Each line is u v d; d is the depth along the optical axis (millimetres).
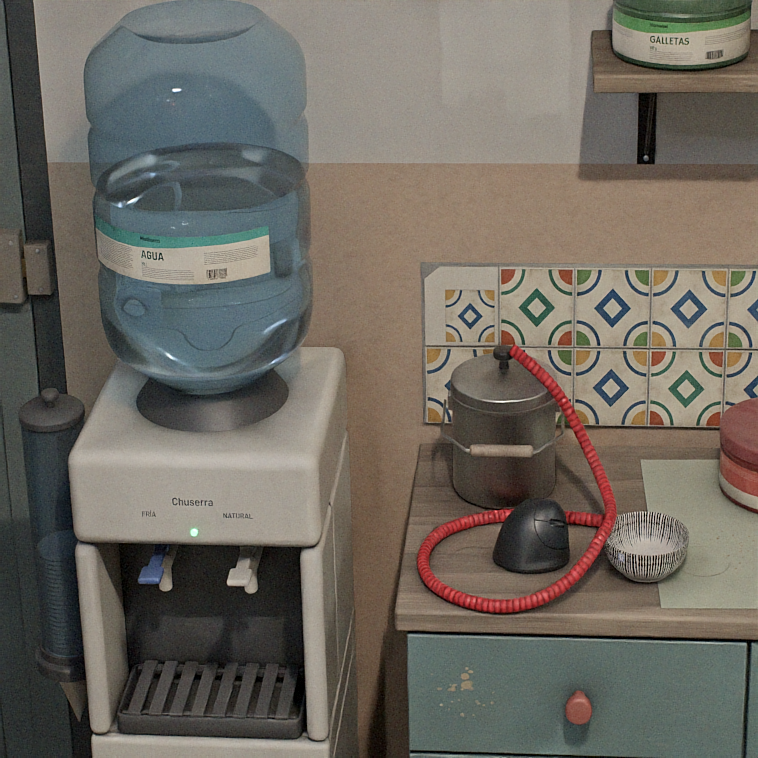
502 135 2536
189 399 2342
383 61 2516
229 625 2494
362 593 2796
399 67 2517
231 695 2491
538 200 2563
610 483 2526
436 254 2603
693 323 2593
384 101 2535
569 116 2519
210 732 2413
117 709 2478
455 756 2330
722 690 2264
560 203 2561
